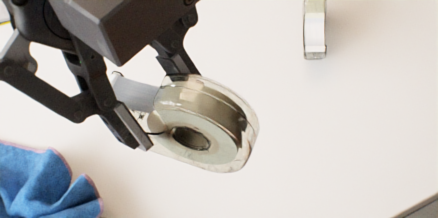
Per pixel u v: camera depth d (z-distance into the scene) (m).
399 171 0.737
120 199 0.747
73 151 0.782
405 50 0.816
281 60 0.823
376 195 0.725
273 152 0.761
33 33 0.366
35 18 0.365
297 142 0.765
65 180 0.734
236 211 0.729
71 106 0.384
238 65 0.824
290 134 0.771
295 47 0.831
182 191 0.746
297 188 0.737
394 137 0.758
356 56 0.817
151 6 0.297
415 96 0.782
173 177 0.755
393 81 0.795
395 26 0.835
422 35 0.825
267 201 0.732
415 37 0.824
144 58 0.841
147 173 0.760
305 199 0.729
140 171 0.762
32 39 0.368
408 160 0.743
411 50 0.815
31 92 0.370
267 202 0.731
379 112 0.776
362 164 0.745
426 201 0.728
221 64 0.827
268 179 0.745
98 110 0.399
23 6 0.361
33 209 0.694
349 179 0.737
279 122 0.780
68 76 0.837
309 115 0.781
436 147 0.748
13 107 0.820
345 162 0.748
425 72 0.798
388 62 0.809
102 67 0.385
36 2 0.364
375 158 0.747
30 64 0.367
